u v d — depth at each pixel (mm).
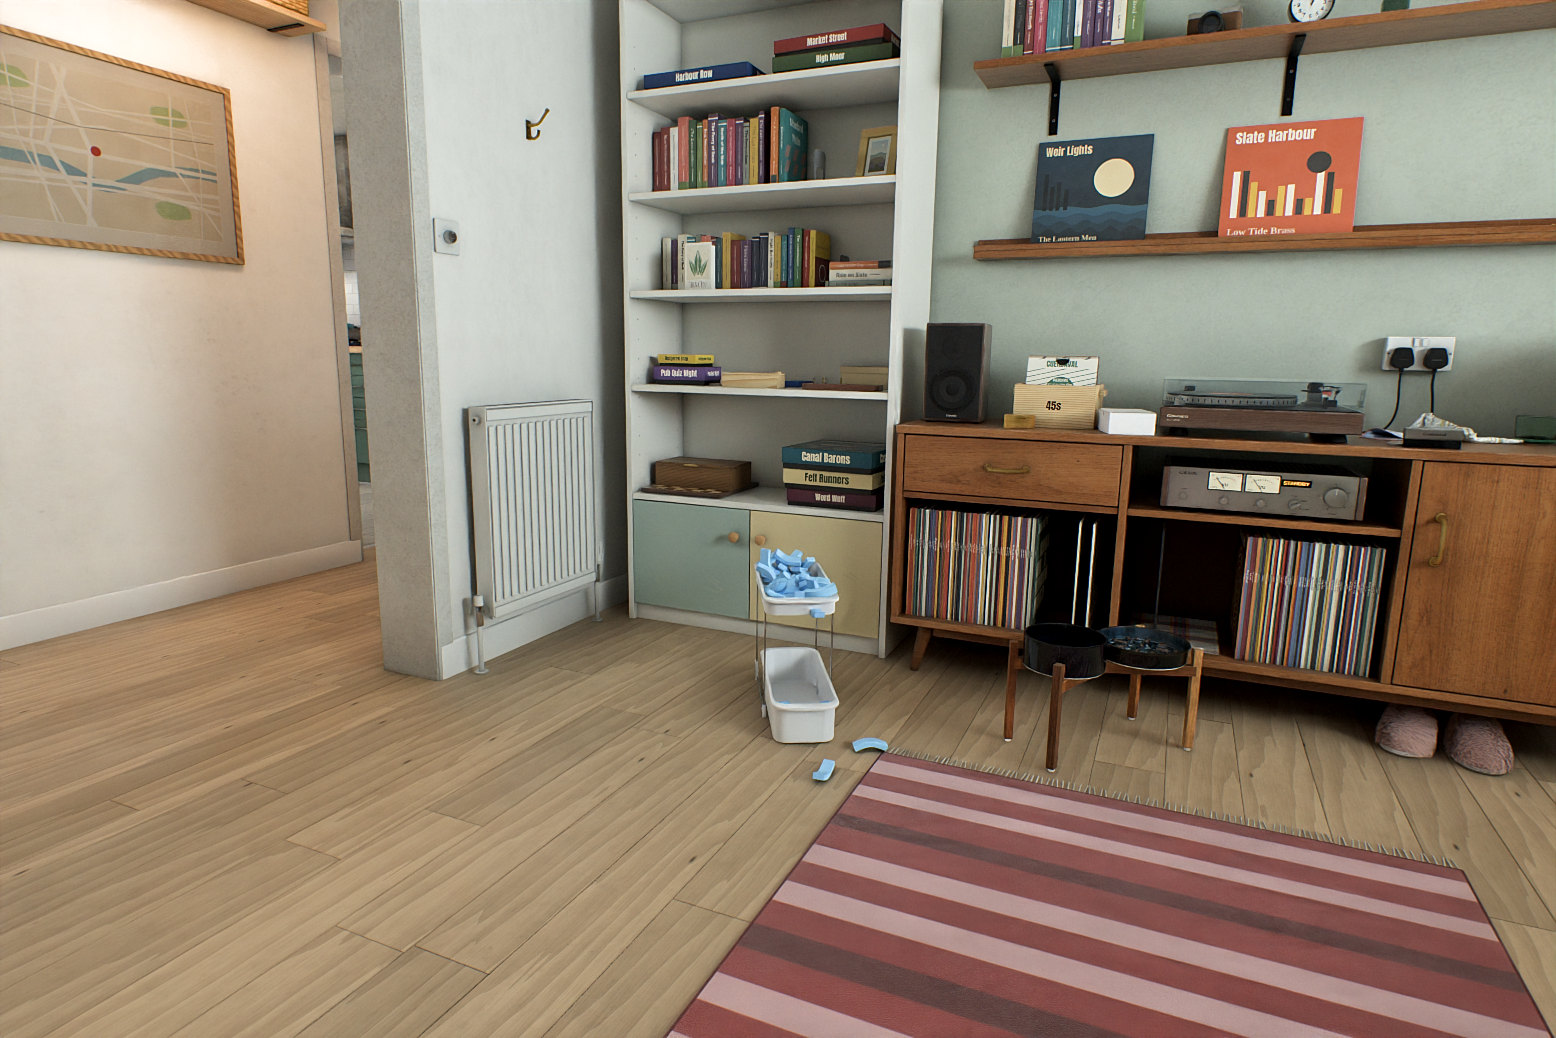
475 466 2464
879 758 2020
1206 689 2483
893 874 1571
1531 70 2151
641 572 3022
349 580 3514
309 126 3439
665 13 2914
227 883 1529
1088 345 2665
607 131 2951
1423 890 1545
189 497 3143
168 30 2945
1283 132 2371
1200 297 2522
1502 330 2252
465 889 1521
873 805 1810
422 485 2372
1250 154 2404
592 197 2909
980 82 2674
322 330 3568
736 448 3175
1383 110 2282
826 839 1681
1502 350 2259
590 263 2930
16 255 2619
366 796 1831
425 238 2285
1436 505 1972
